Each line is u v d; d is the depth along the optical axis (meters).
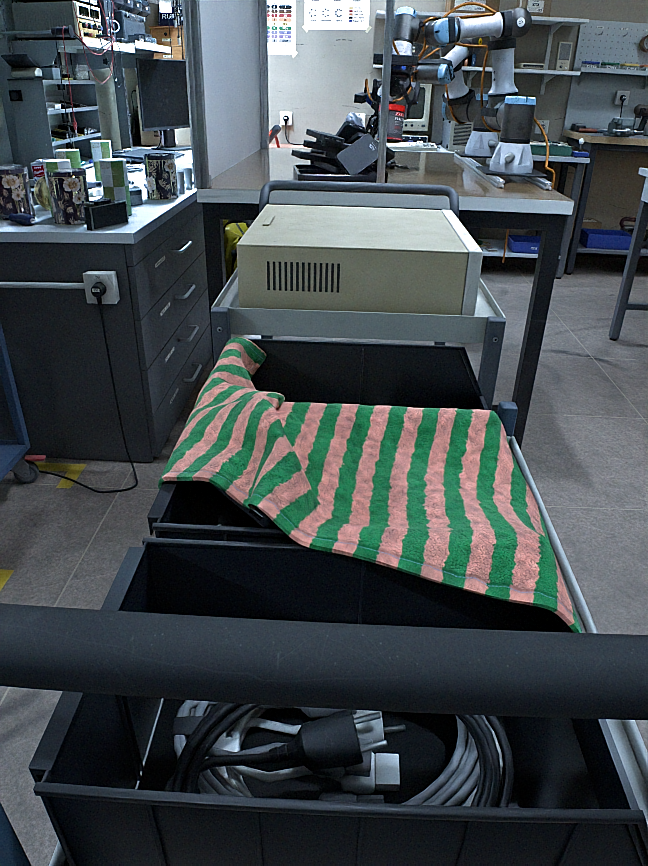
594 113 4.111
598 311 3.459
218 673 0.169
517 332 3.126
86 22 2.374
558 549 0.717
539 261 1.666
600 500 1.868
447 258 0.939
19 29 2.356
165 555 0.496
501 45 1.777
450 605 0.511
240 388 0.709
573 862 0.333
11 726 1.173
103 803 0.320
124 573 0.457
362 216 1.159
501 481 0.628
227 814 0.320
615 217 4.462
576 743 0.477
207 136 1.684
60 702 0.360
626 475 1.992
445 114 2.329
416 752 0.503
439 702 0.168
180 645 0.171
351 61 4.057
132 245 1.665
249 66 2.249
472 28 1.673
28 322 1.781
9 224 1.731
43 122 2.434
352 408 0.679
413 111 3.879
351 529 0.500
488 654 0.169
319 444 0.641
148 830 0.332
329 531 0.496
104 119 3.633
